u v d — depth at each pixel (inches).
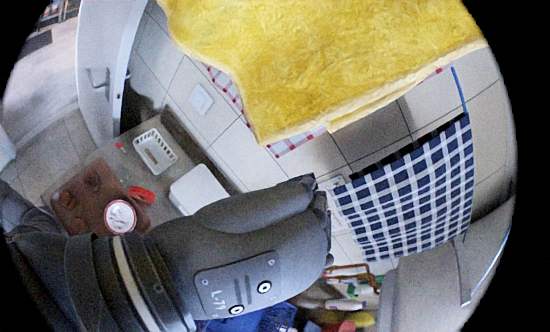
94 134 35.65
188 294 2.10
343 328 30.94
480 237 5.36
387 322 10.14
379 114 12.94
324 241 3.49
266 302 2.72
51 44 23.36
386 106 12.18
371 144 14.86
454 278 5.83
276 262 2.75
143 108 29.05
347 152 16.66
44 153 24.69
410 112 11.09
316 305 31.46
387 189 8.10
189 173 21.02
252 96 3.38
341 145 16.59
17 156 14.50
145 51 20.62
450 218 6.33
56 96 29.68
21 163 15.97
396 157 7.76
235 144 23.26
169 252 2.23
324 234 3.54
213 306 2.21
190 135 25.74
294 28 2.35
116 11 8.82
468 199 5.03
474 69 4.21
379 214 9.40
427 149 5.90
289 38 2.52
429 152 5.91
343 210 10.26
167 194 22.07
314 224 3.43
